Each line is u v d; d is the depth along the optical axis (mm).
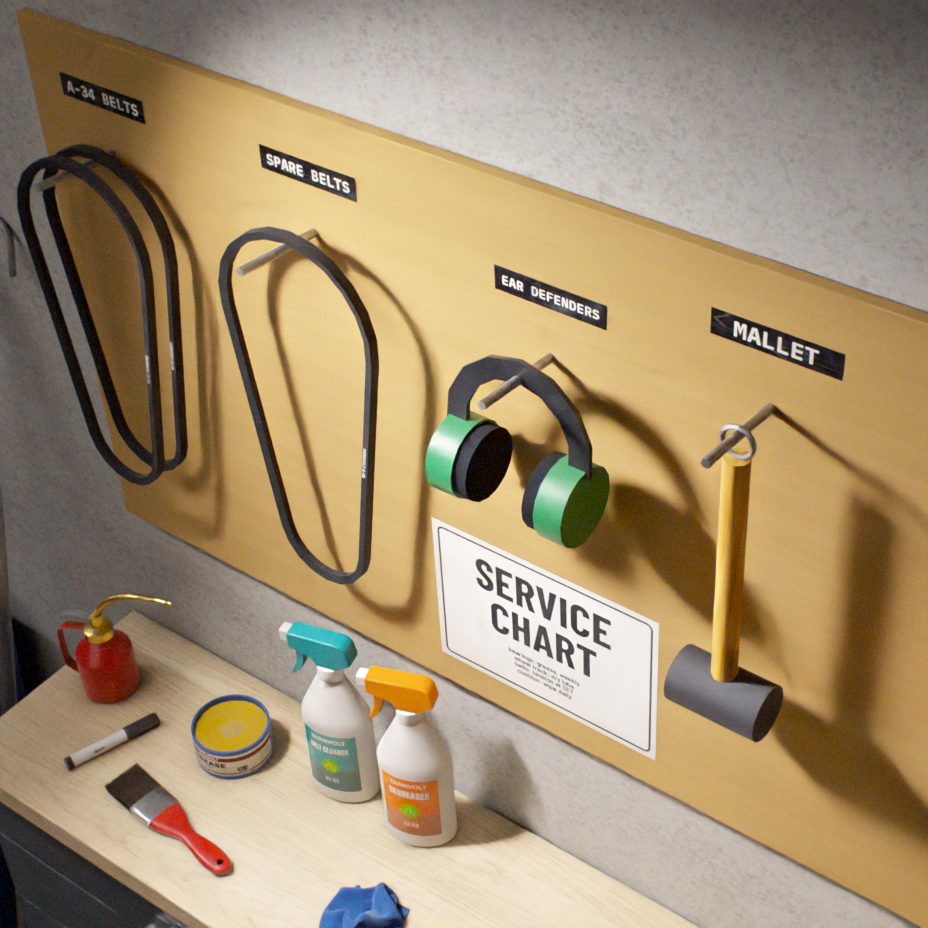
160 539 2449
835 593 1666
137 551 2509
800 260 1505
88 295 2193
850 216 1449
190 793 2324
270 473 2065
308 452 2080
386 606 2153
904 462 1529
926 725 1686
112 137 1986
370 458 1933
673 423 1678
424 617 2115
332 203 1813
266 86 1807
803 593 1693
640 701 1941
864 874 1863
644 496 1758
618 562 1838
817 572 1666
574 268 1649
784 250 1509
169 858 2244
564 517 1695
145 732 2407
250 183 1878
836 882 1929
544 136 1609
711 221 1542
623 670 1930
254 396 2004
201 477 2259
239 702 2385
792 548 1669
